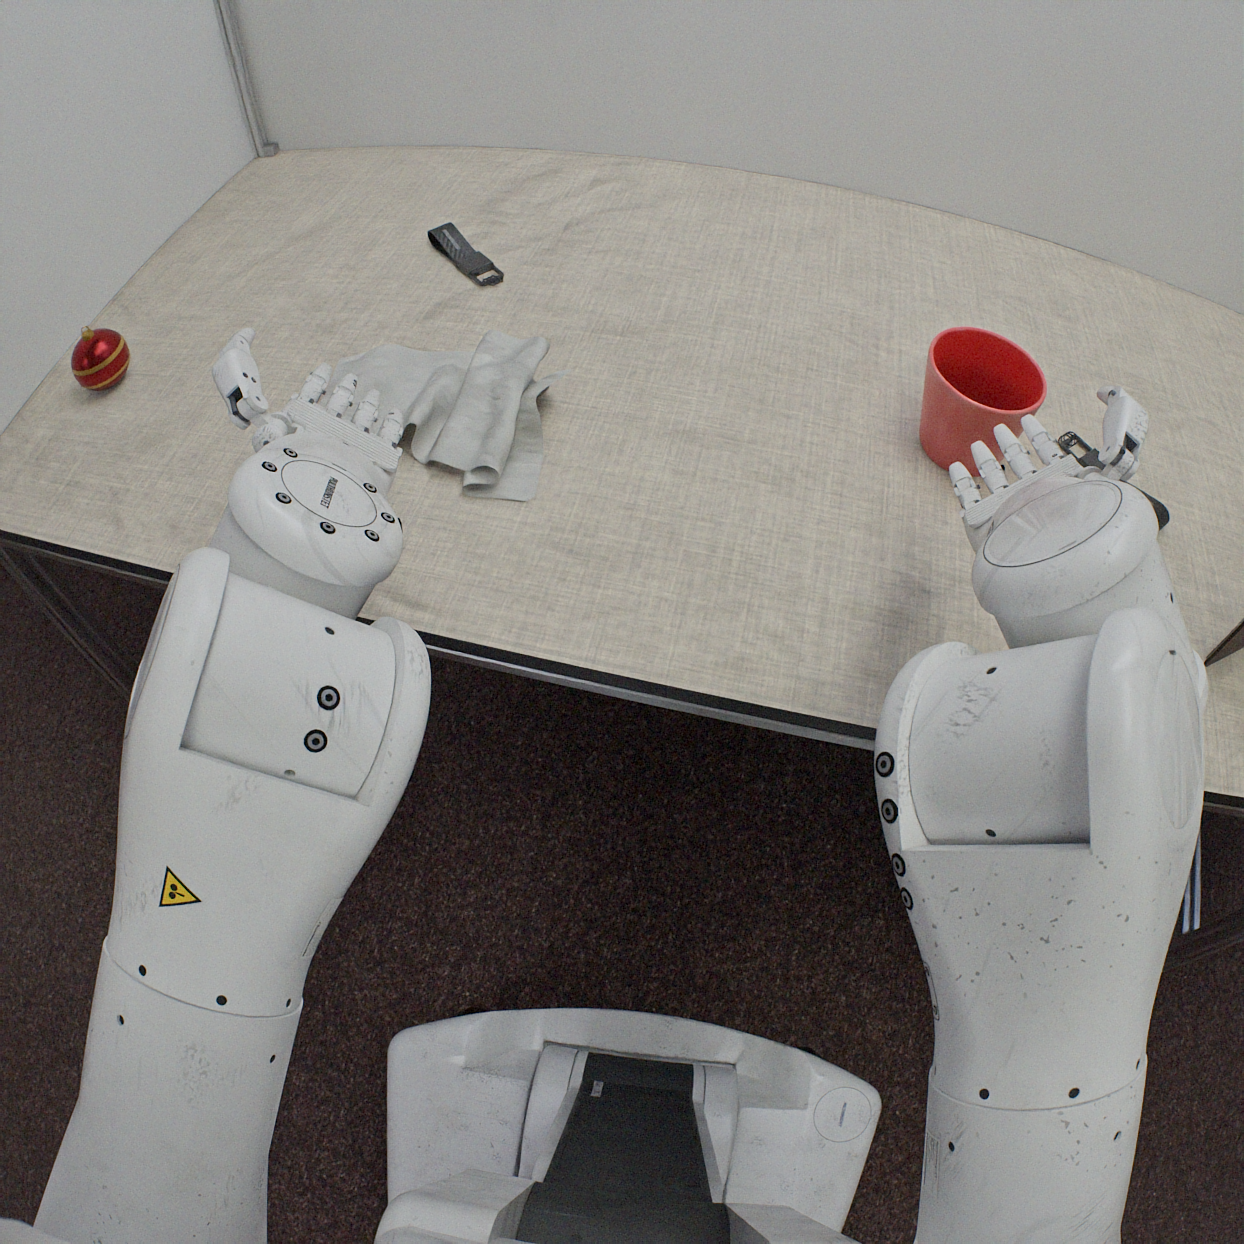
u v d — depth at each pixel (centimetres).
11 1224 6.8
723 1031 85.7
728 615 59.9
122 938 23.5
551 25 82.7
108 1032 22.4
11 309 70.9
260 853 24.6
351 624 29.1
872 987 116.2
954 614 59.5
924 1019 112.6
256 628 25.6
